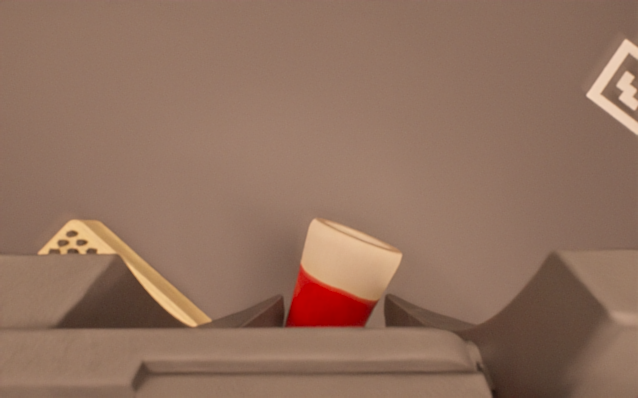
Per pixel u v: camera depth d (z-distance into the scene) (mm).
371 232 239
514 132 253
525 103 255
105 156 232
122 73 238
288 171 239
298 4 251
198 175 235
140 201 231
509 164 250
